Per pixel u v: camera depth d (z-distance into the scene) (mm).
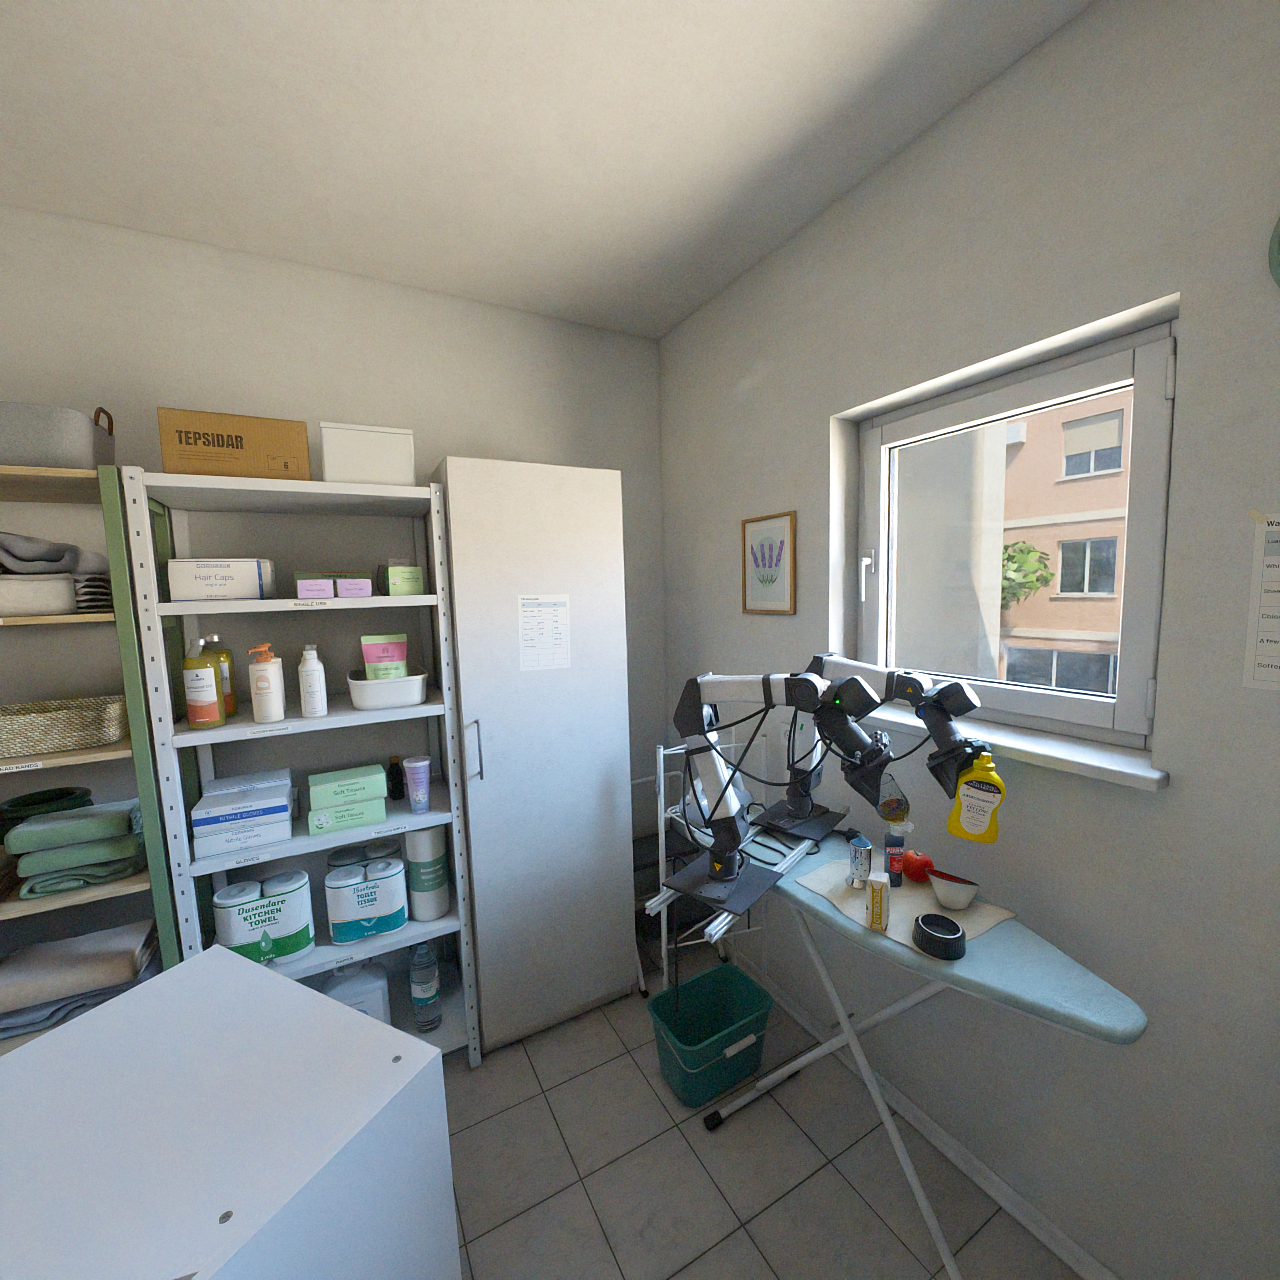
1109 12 991
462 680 1648
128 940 1450
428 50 1083
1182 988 1015
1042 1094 1249
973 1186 1374
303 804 1782
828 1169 1432
